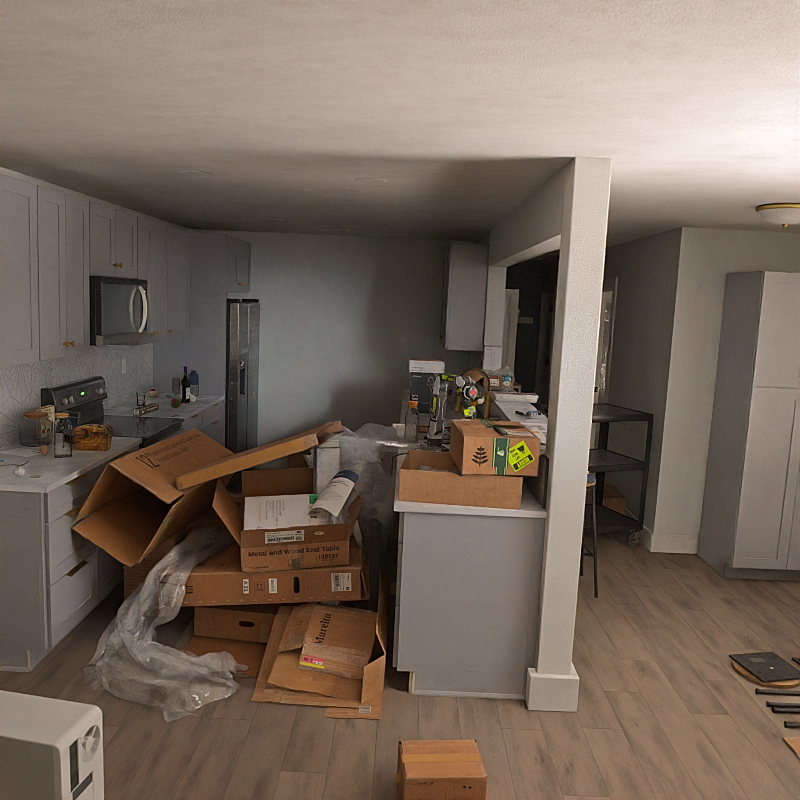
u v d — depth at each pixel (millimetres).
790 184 3335
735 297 5048
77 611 3650
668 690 3480
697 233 5195
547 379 9837
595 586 4579
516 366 10845
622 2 1457
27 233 3574
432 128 2609
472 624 3313
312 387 7442
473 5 1510
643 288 6006
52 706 2304
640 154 2870
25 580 3321
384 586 3931
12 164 3764
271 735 2984
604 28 1598
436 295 7305
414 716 3172
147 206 5442
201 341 6328
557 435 3125
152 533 3871
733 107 2152
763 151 2702
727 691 3490
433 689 3357
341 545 3641
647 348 5839
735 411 4970
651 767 2878
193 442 4367
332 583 3626
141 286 4884
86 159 3537
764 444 4791
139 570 3974
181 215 5991
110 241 4568
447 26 1633
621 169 3196
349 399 7455
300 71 2012
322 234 7232
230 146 3087
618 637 4031
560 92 2096
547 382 9828
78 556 3637
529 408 4650
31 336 3655
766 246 5202
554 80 1987
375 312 7334
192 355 6345
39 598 3332
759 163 2917
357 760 2847
